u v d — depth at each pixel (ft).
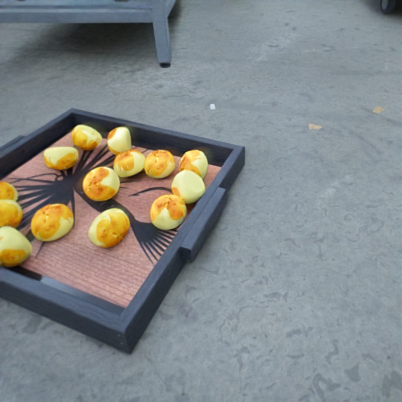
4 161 2.311
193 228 1.822
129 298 1.620
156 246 1.860
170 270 1.674
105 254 1.816
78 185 2.237
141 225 1.974
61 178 2.297
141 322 1.497
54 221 1.841
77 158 2.357
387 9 5.796
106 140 2.663
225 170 2.215
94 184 2.036
